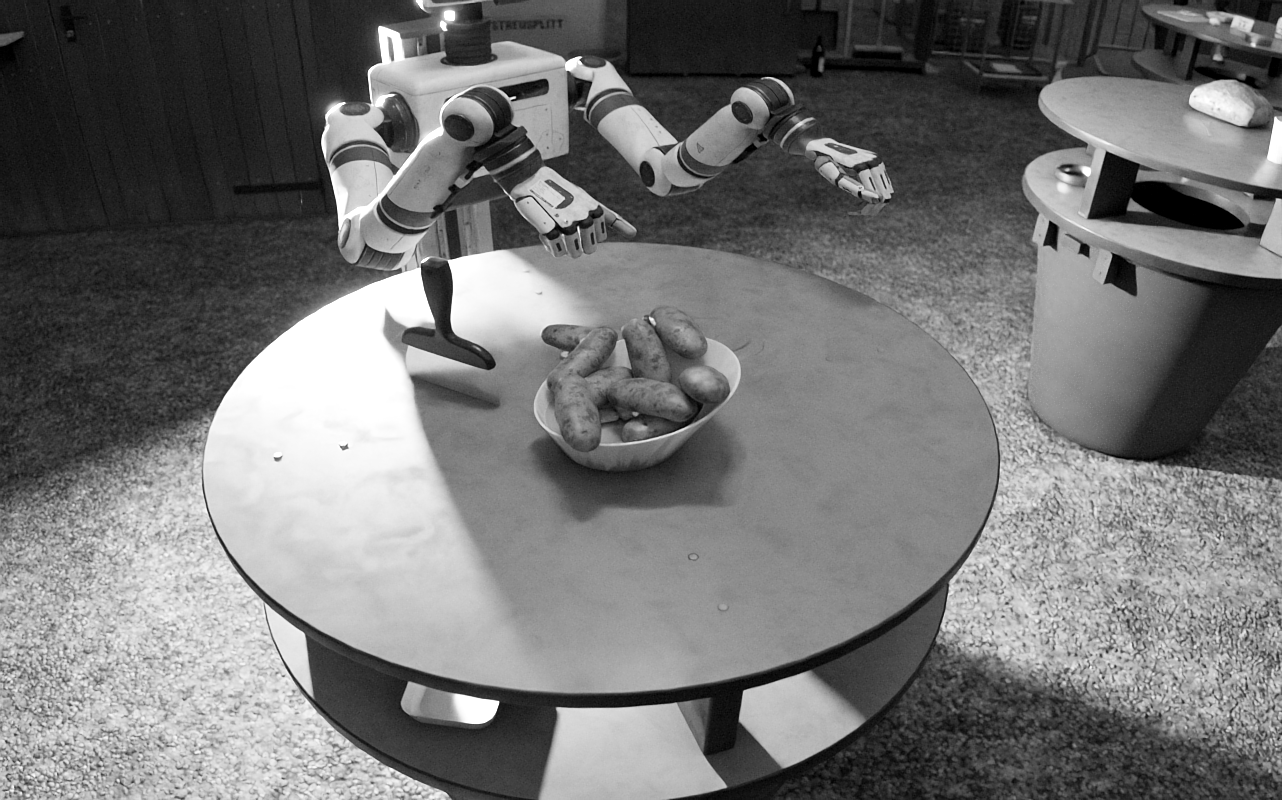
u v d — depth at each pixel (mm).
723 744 938
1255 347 2191
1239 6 5537
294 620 802
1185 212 2582
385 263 1259
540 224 1063
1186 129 2065
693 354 966
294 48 3286
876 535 903
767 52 5431
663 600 830
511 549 880
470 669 760
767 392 1102
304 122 3489
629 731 970
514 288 1301
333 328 1207
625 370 1004
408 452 997
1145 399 2325
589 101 1634
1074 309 2305
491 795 900
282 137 3521
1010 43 6156
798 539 898
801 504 940
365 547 876
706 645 788
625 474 975
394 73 1493
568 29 5152
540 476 969
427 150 1066
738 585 847
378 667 773
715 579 853
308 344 1174
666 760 939
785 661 774
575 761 936
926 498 949
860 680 1029
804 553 882
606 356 1008
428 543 883
